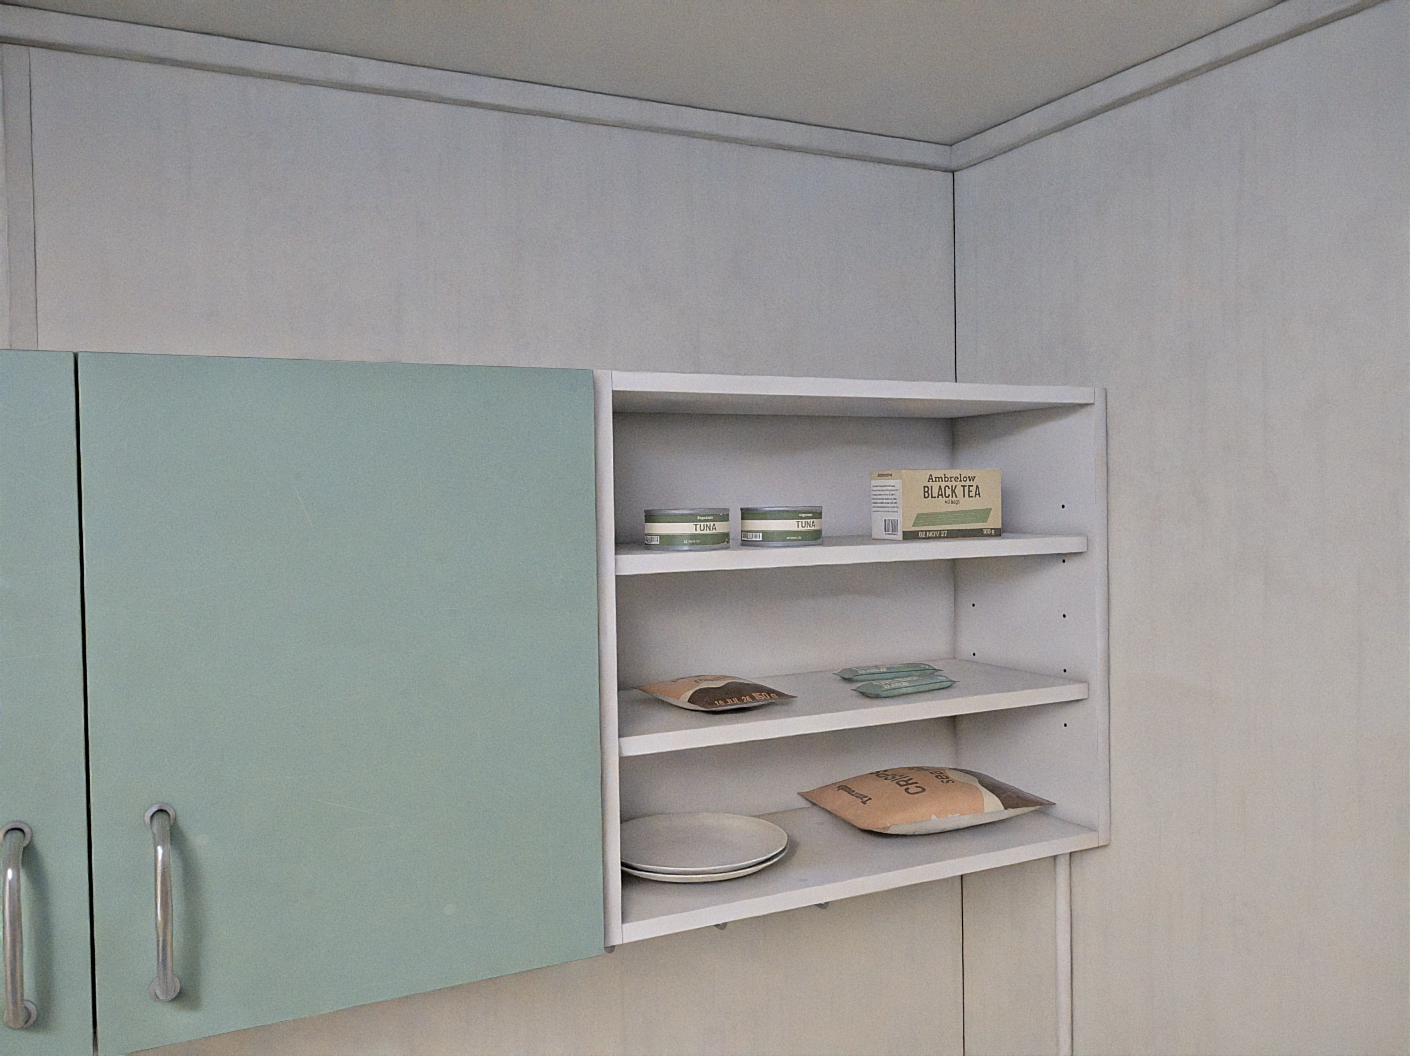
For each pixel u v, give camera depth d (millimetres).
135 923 858
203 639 876
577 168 1313
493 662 978
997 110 1388
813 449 1436
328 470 916
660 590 1345
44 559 829
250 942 894
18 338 1069
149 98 1117
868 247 1492
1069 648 1351
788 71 1248
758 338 1421
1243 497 1163
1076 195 1354
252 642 892
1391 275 1022
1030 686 1304
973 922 1553
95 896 846
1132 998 1309
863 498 1470
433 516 953
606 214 1329
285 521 902
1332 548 1079
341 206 1198
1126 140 1286
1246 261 1153
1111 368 1313
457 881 966
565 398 1003
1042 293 1408
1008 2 1081
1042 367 1411
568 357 1311
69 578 836
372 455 931
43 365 827
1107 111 1309
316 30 1119
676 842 1255
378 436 933
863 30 1141
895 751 1497
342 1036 1209
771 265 1428
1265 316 1136
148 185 1117
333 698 919
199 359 873
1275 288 1125
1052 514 1370
